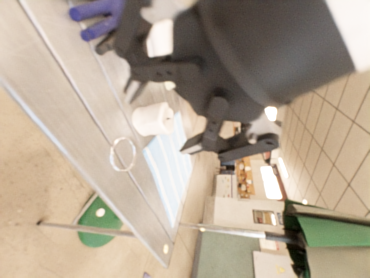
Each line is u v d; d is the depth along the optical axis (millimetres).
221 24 56
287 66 54
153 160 400
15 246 637
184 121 682
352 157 3060
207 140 138
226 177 6163
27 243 673
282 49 50
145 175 371
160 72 104
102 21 242
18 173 656
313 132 4525
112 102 280
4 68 149
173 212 508
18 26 160
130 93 143
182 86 111
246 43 54
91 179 233
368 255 541
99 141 249
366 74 2652
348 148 3156
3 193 611
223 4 54
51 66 188
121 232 520
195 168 3510
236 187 5652
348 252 553
